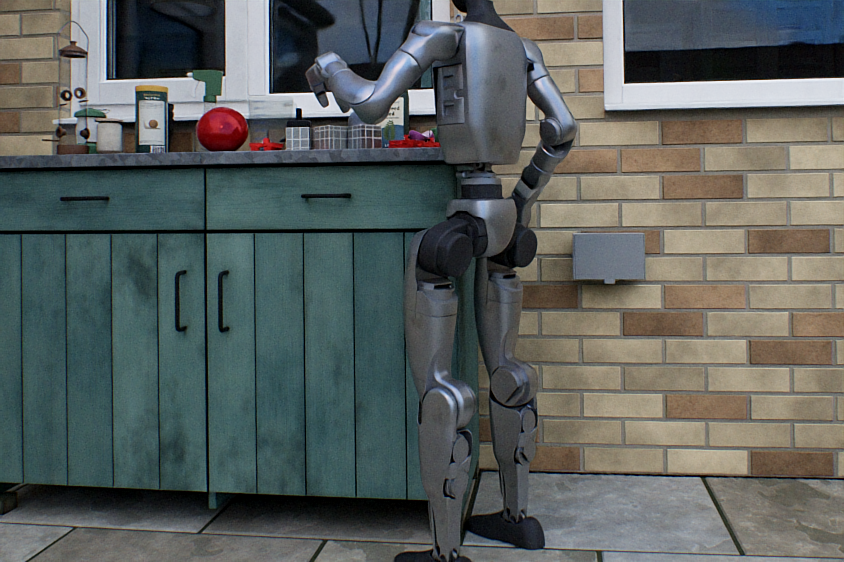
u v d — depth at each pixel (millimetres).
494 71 1559
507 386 1670
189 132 2262
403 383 1720
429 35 1489
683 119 2103
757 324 2067
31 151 2320
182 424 1778
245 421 1760
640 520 1798
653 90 2159
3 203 1841
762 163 2074
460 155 1575
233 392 1765
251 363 1761
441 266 1493
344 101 1508
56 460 1812
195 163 1764
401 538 1716
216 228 1777
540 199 2140
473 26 1542
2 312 1836
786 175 2066
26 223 1833
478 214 1552
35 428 1820
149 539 1719
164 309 1788
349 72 1533
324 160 1729
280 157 1741
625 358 2104
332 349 1740
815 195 2056
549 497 1945
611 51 2174
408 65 1469
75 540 1713
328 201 1748
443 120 1570
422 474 1525
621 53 2184
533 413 1705
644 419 2099
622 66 2185
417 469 1712
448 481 1487
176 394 1781
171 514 1855
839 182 2049
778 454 2053
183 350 1781
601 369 2112
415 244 1532
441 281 1552
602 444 2111
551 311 2134
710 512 1836
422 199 1723
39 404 1820
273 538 1722
